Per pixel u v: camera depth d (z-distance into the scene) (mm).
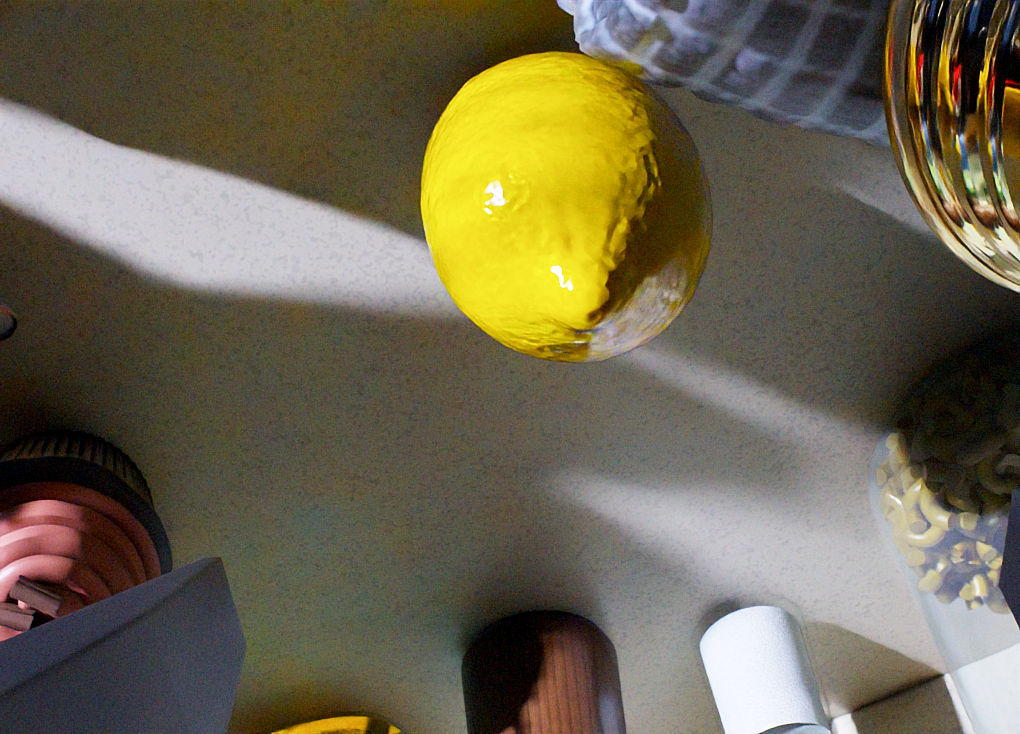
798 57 157
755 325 271
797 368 281
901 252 259
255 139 233
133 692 65
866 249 258
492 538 316
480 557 321
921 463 268
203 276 254
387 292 260
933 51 126
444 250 180
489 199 170
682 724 385
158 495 299
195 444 287
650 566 327
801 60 158
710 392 285
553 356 185
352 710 368
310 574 322
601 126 170
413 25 219
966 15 119
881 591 343
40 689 56
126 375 272
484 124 177
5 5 209
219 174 238
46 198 239
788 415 291
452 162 179
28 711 54
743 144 239
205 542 312
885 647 363
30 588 229
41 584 234
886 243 257
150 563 261
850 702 384
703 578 332
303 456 292
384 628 340
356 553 317
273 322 264
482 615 338
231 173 238
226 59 221
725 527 318
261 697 361
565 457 297
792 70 159
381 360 273
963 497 262
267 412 282
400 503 305
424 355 272
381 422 286
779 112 169
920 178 142
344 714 370
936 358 281
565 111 171
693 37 155
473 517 310
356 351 271
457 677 358
